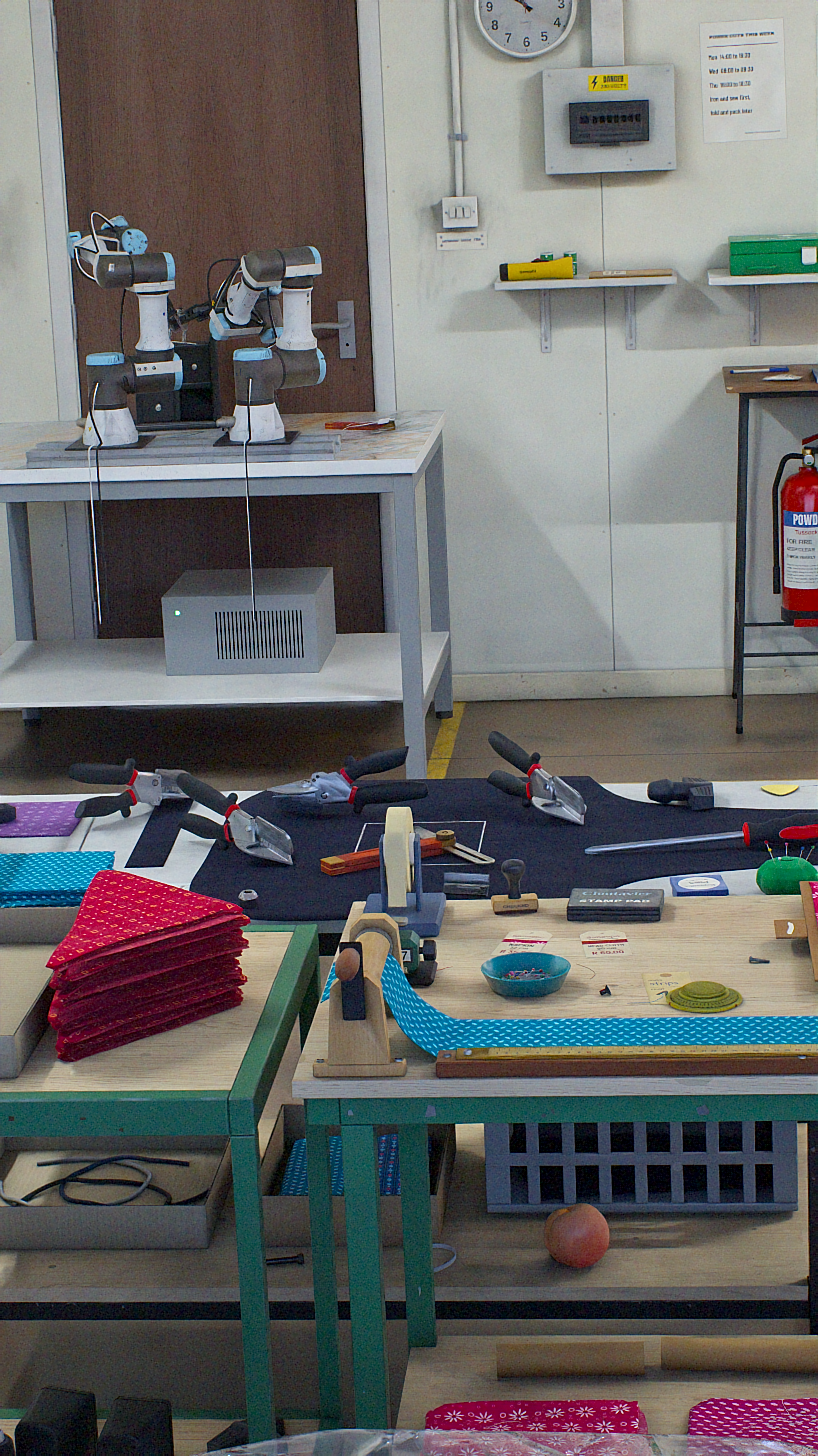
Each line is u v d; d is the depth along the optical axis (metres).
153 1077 2.875
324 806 3.909
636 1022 2.907
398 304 7.528
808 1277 3.529
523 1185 3.786
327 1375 3.449
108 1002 2.957
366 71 7.395
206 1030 3.003
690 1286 3.513
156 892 3.125
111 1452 3.223
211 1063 2.907
